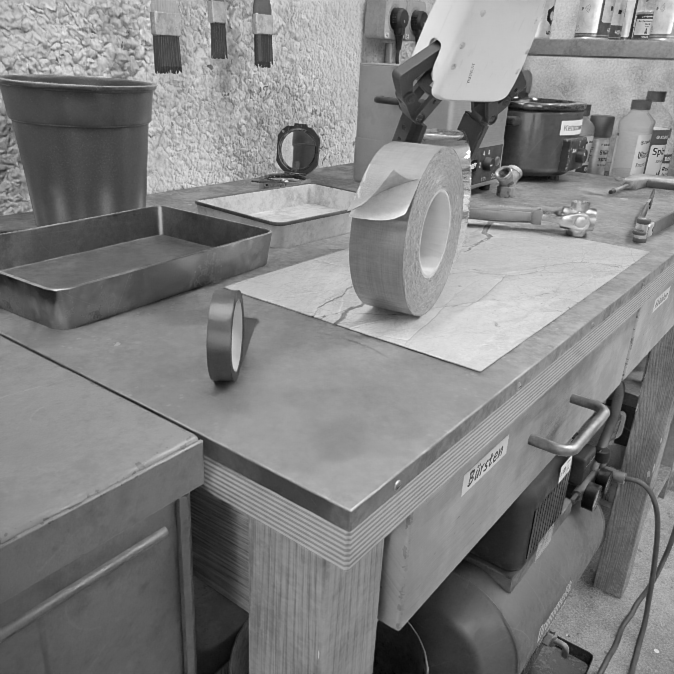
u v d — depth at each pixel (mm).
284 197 918
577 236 849
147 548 345
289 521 354
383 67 993
